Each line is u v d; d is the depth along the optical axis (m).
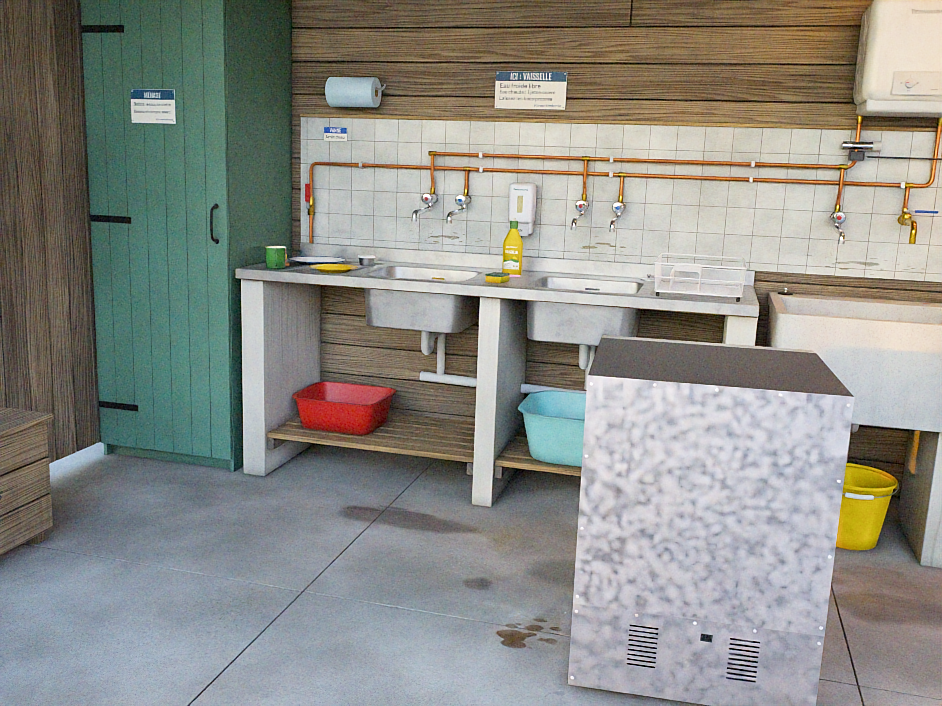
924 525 3.134
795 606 2.139
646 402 2.121
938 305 3.410
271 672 2.345
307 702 2.221
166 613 2.627
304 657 2.422
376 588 2.829
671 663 2.230
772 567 2.133
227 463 3.862
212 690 2.257
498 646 2.513
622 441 2.151
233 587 2.801
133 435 3.904
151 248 3.711
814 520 2.091
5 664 2.337
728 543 2.144
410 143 3.926
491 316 3.397
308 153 4.060
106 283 3.800
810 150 3.504
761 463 2.092
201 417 3.795
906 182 3.434
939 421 2.993
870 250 3.512
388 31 3.871
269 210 3.929
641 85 3.637
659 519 2.168
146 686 2.263
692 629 2.202
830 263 3.559
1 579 2.798
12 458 2.885
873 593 2.920
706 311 3.143
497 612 2.705
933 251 3.453
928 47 3.070
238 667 2.363
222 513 3.380
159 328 3.770
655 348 2.496
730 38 3.516
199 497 3.530
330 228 4.098
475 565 3.018
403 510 3.474
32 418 2.957
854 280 3.556
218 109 3.518
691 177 3.615
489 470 3.513
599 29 3.640
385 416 3.946
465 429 3.918
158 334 3.777
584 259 3.815
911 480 3.379
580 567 2.232
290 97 4.026
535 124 3.767
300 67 4.008
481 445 3.503
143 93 3.589
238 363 3.784
